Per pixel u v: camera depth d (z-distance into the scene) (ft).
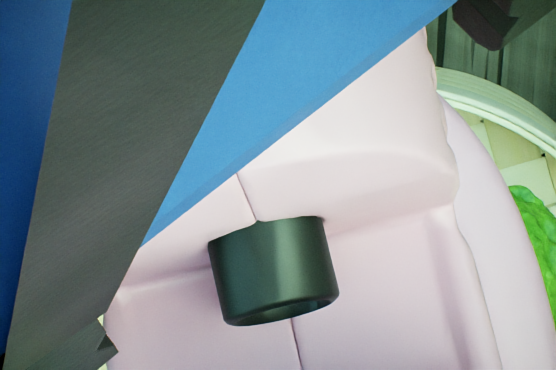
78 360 0.424
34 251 0.185
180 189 0.278
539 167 1.239
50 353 0.402
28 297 0.216
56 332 0.278
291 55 0.265
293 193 0.402
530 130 1.191
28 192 0.236
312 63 0.274
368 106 0.389
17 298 0.210
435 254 0.460
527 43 1.607
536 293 0.816
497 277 0.811
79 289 0.246
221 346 0.462
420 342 0.456
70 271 0.221
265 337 0.461
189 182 0.278
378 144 0.389
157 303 0.467
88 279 0.242
